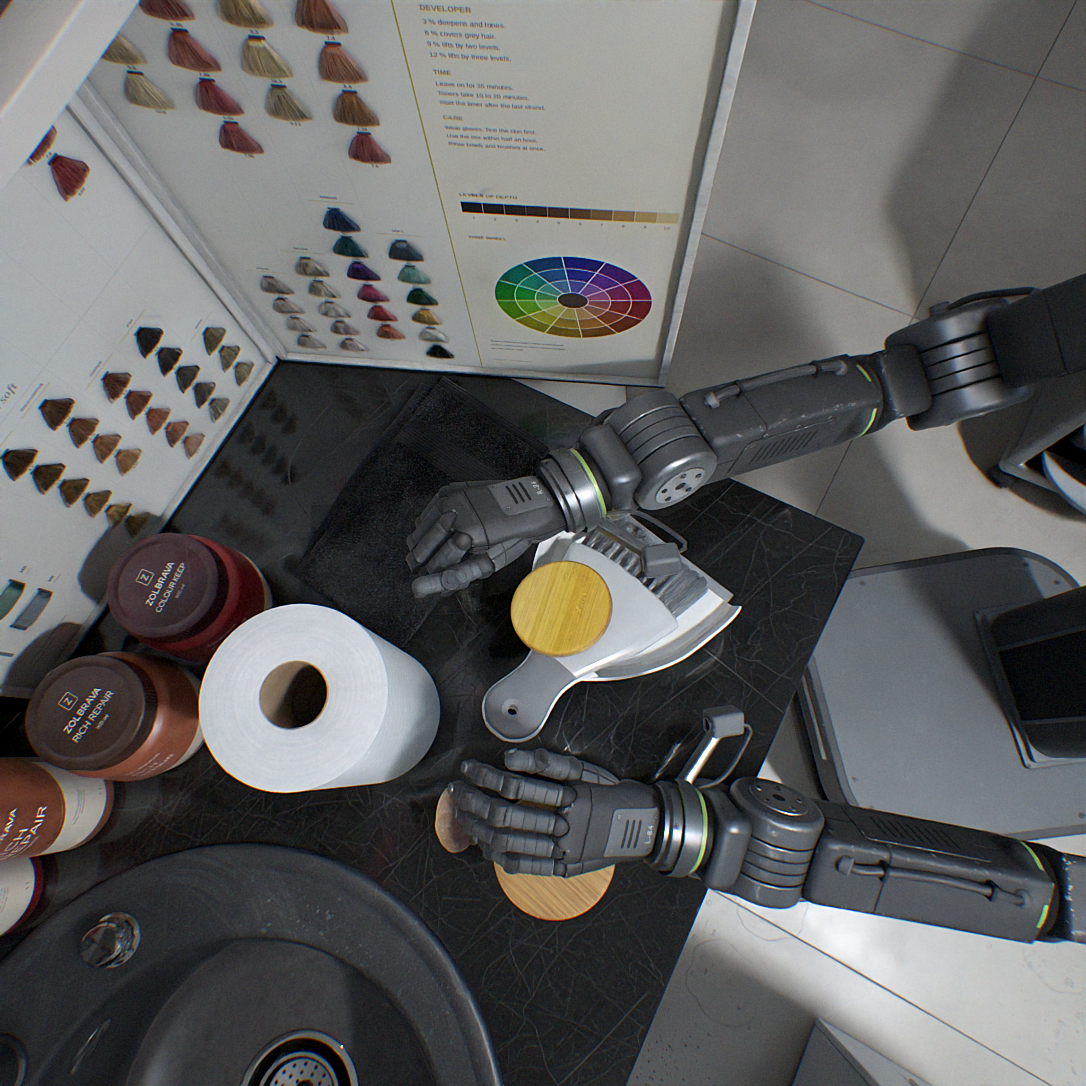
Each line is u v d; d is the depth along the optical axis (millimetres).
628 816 608
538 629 773
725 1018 1557
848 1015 1551
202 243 716
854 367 727
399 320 816
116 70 554
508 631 834
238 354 857
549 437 881
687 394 668
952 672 1439
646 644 787
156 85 561
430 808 798
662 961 758
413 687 694
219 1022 930
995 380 726
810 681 1450
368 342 867
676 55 494
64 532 759
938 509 1761
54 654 832
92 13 302
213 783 813
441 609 842
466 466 851
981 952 1566
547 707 757
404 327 829
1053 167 1931
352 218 669
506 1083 743
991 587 1470
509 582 846
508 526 619
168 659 790
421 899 779
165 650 747
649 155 570
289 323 839
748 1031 1551
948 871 643
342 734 590
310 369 912
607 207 625
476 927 772
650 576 634
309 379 909
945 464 1783
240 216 684
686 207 617
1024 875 654
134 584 730
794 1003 1559
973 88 1987
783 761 1655
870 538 1753
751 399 680
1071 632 1223
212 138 601
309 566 834
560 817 589
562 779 608
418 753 774
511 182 609
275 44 517
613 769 798
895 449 1796
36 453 687
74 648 843
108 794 802
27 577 747
